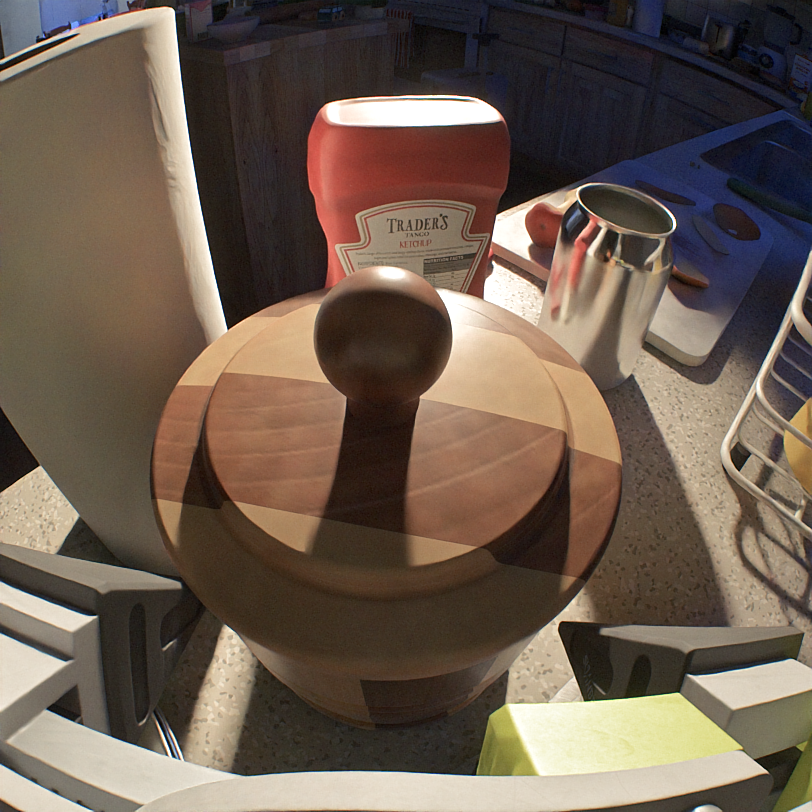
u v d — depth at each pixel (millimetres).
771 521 261
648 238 243
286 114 1260
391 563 94
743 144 732
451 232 225
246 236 1425
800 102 1318
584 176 2269
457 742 190
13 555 62
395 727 184
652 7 1595
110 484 171
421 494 103
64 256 111
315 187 207
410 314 92
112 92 97
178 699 193
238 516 100
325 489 103
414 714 144
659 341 350
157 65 108
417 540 97
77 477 166
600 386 311
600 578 243
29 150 87
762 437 304
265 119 1227
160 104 116
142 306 139
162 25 103
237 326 147
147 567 222
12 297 108
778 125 924
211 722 188
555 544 105
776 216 543
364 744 188
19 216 96
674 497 274
